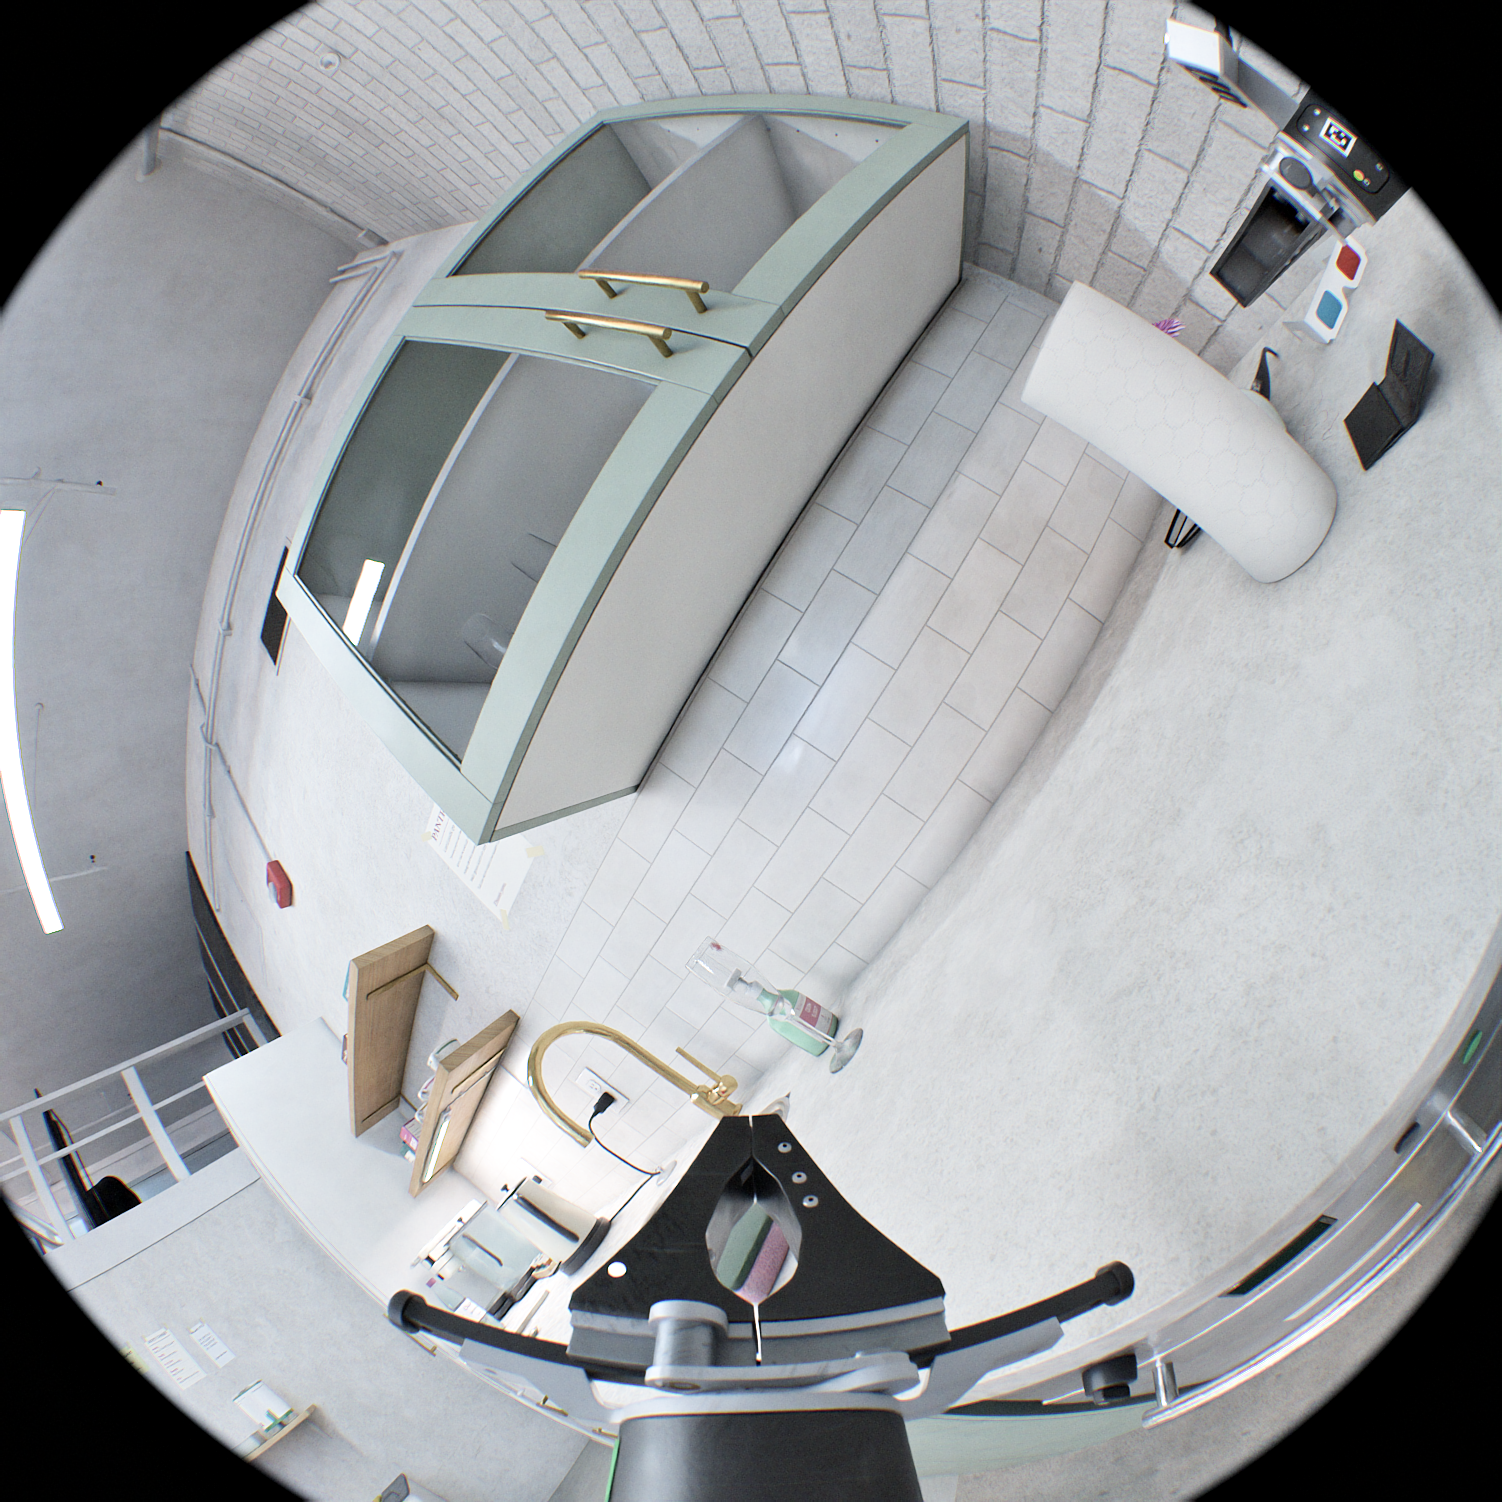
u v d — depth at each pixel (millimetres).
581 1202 970
